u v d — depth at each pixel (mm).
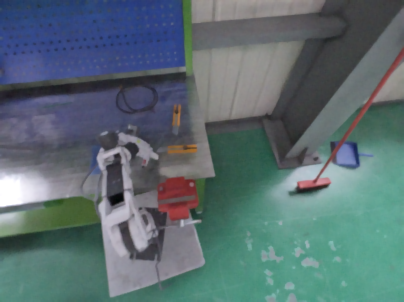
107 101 1180
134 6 920
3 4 844
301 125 1802
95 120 1119
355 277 1517
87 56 1085
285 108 1992
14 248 1589
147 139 899
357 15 1149
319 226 1677
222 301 1446
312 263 1556
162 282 1495
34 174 977
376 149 2003
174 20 996
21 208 979
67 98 1188
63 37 987
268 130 2063
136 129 789
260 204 1754
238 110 1999
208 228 1664
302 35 1222
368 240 1631
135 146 822
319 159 1921
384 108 2232
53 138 1066
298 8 1251
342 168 1910
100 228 1659
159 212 933
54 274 1513
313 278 1512
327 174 1882
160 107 1162
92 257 1565
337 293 1471
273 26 1207
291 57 1554
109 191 581
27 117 1125
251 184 1834
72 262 1549
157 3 923
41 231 1495
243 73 1617
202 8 1171
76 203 1549
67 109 1152
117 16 944
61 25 941
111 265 845
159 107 1162
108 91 1214
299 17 1249
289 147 1977
